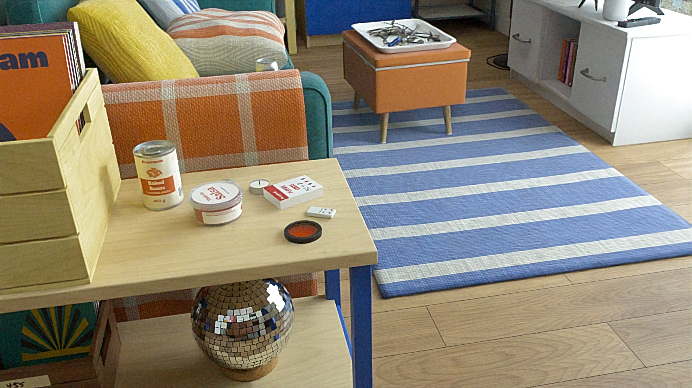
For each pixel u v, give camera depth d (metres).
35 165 0.836
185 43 1.820
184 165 1.317
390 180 2.223
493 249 1.799
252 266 0.963
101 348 1.224
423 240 1.856
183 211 1.127
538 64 2.954
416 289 1.635
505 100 2.943
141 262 0.981
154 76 1.428
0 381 1.068
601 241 1.819
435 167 2.312
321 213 1.090
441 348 1.445
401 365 1.399
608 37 2.371
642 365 1.379
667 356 1.402
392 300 1.612
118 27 1.369
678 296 1.594
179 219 1.101
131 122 1.257
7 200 0.850
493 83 3.214
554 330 1.491
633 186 2.123
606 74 2.410
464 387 1.335
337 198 1.156
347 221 1.079
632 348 1.428
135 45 1.396
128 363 1.270
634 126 2.433
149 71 1.419
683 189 2.115
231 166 1.344
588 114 2.566
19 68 1.008
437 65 2.403
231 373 1.211
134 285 0.936
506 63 3.482
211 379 1.223
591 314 1.540
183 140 1.294
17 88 1.014
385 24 2.742
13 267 0.896
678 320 1.511
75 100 0.967
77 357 1.219
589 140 2.514
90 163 1.012
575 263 1.721
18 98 1.017
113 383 1.211
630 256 1.744
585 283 1.655
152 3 2.141
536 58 2.951
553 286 1.647
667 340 1.449
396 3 3.923
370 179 2.228
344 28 3.932
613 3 2.362
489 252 1.785
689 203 2.027
